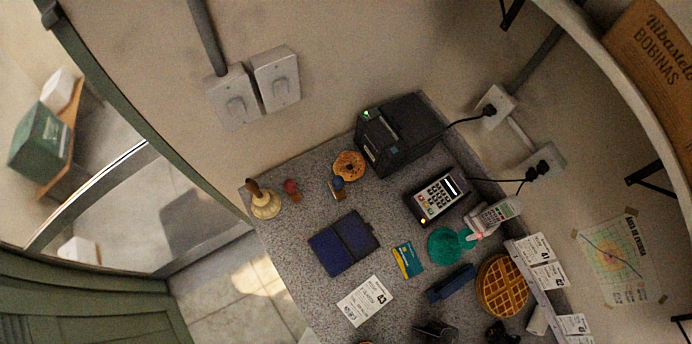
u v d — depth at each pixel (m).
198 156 0.468
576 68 0.332
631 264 0.328
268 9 0.295
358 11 0.389
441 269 0.581
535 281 0.476
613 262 0.383
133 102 0.265
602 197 0.384
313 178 0.640
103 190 0.445
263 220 0.582
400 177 0.668
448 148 0.719
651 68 0.119
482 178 0.644
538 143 0.509
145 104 0.285
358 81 0.588
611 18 0.209
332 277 0.538
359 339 0.496
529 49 0.409
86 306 0.473
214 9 0.244
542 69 0.407
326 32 0.399
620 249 0.358
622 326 0.355
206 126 0.418
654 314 0.249
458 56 0.601
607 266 0.403
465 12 0.495
